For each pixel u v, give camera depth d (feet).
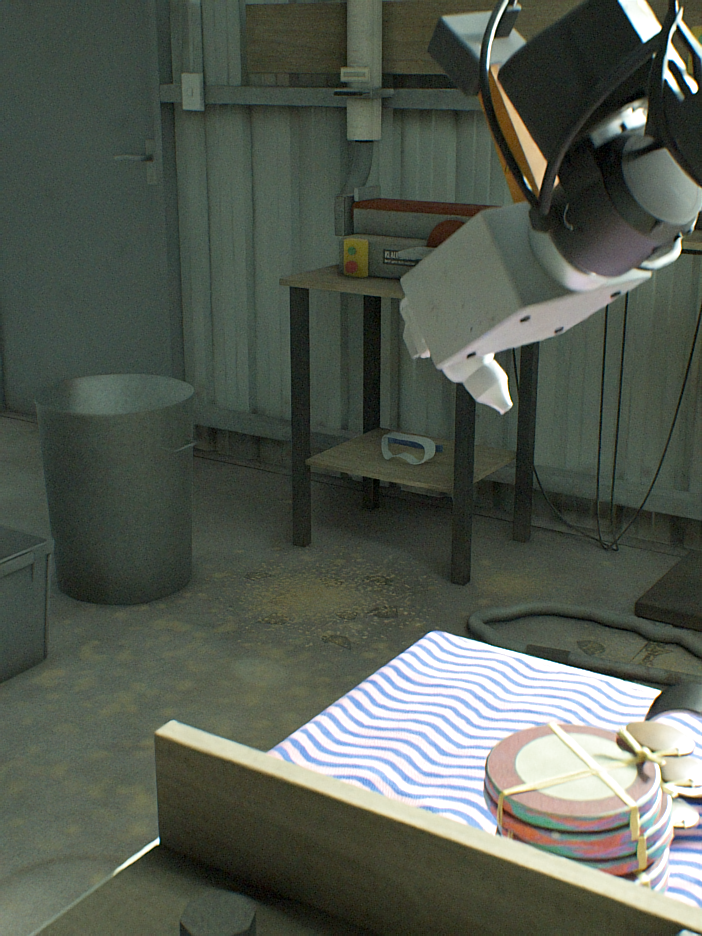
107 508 10.549
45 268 15.734
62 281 15.634
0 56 15.237
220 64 13.621
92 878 7.263
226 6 13.403
